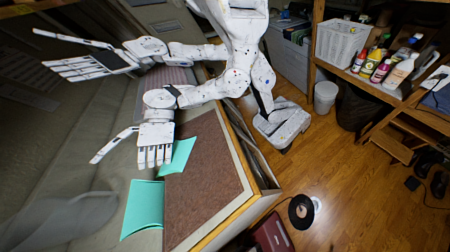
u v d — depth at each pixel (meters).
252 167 0.818
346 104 1.179
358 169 1.186
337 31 0.805
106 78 0.716
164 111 0.401
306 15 1.665
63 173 0.385
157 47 0.477
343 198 1.042
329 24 0.981
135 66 0.462
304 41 1.235
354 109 1.101
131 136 0.549
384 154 1.269
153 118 0.385
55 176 0.369
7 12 0.295
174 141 0.516
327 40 0.910
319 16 0.880
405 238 0.873
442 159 1.063
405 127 1.001
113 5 1.248
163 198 0.377
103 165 0.467
